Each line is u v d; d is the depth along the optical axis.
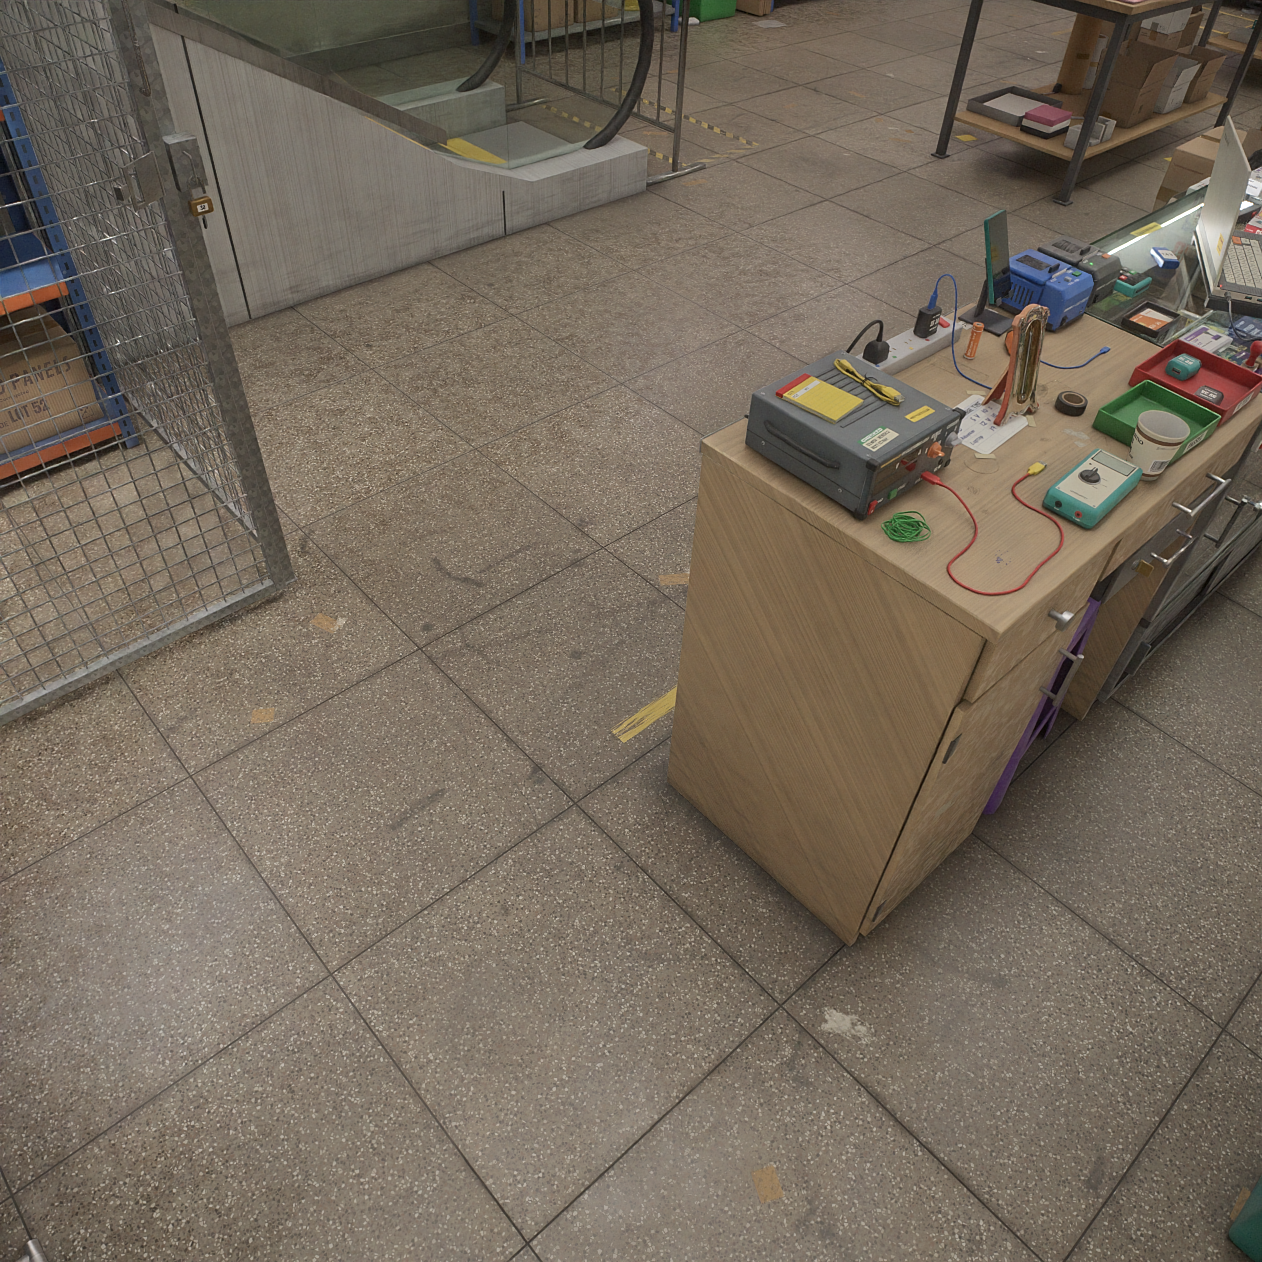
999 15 7.080
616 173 4.301
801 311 3.719
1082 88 5.244
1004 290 1.799
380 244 3.715
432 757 2.202
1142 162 5.043
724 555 1.634
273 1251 1.516
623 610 2.553
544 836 2.071
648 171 4.638
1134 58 4.606
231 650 2.404
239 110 3.093
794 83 5.687
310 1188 1.583
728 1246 1.548
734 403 3.254
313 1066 1.720
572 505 2.847
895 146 5.019
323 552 2.666
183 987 1.809
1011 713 1.617
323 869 1.995
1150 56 4.823
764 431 1.472
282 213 3.385
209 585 2.367
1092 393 1.684
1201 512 1.903
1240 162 1.807
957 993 1.860
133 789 2.110
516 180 3.968
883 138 5.095
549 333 3.530
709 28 6.453
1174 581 2.017
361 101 3.345
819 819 1.789
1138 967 1.907
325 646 2.425
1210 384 1.717
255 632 2.449
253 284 3.460
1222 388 1.710
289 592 2.553
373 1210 1.565
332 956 1.866
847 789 1.680
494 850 2.042
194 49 2.903
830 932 1.940
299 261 3.530
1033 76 6.027
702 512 1.624
